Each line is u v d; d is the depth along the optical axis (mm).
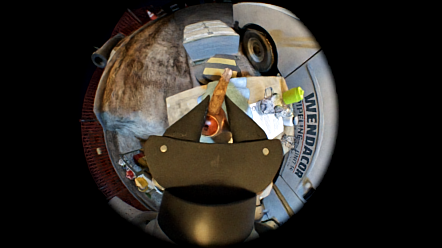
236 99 270
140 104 579
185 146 51
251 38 533
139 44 335
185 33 673
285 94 237
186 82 1129
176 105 383
